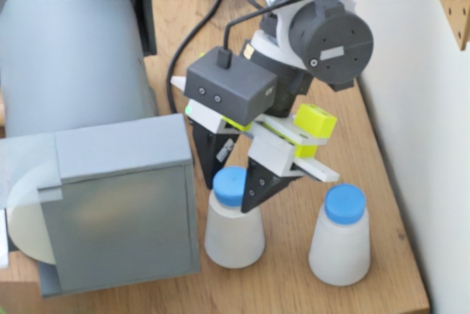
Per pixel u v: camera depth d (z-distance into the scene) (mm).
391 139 1280
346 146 1284
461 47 904
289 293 1174
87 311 1164
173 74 1349
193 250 1086
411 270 1188
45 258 1081
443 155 1087
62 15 1104
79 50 1079
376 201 1239
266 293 1174
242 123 1001
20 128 1053
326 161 1272
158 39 1382
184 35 1386
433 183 1137
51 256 1081
